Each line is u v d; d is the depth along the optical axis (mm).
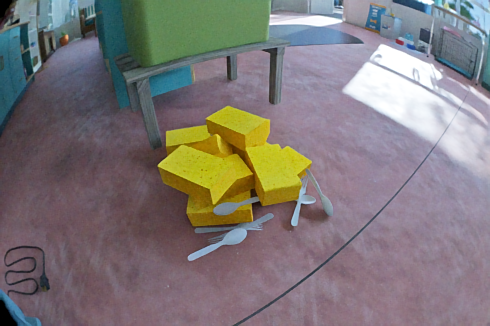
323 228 584
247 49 826
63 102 1238
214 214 560
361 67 1580
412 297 406
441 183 686
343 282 467
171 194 668
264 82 1269
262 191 546
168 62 716
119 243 531
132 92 989
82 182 689
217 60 1588
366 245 536
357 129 931
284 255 529
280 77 1001
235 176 557
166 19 623
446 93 1400
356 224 587
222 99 1112
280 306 433
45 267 423
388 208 622
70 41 4623
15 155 805
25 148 851
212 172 511
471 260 434
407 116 1044
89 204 620
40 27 3186
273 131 908
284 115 999
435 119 1048
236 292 458
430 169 744
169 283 465
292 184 552
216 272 494
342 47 2029
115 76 979
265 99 1111
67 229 538
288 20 3277
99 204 623
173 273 485
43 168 736
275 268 504
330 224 592
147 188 683
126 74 661
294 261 516
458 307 337
